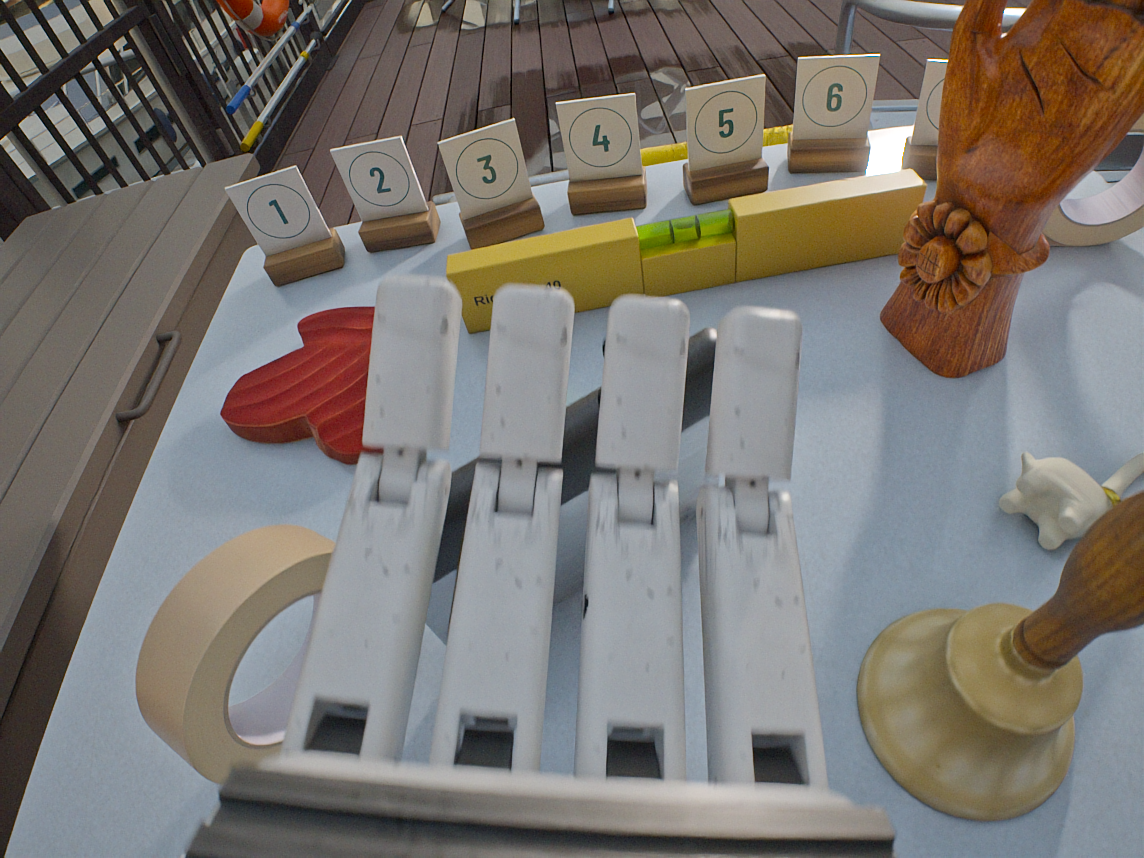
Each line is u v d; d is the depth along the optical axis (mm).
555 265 385
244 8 2049
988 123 258
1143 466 270
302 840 57
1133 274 361
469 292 394
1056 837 202
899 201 372
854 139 460
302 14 2700
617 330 105
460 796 64
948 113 268
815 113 452
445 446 108
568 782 71
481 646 89
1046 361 331
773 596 96
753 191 468
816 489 306
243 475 375
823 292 392
